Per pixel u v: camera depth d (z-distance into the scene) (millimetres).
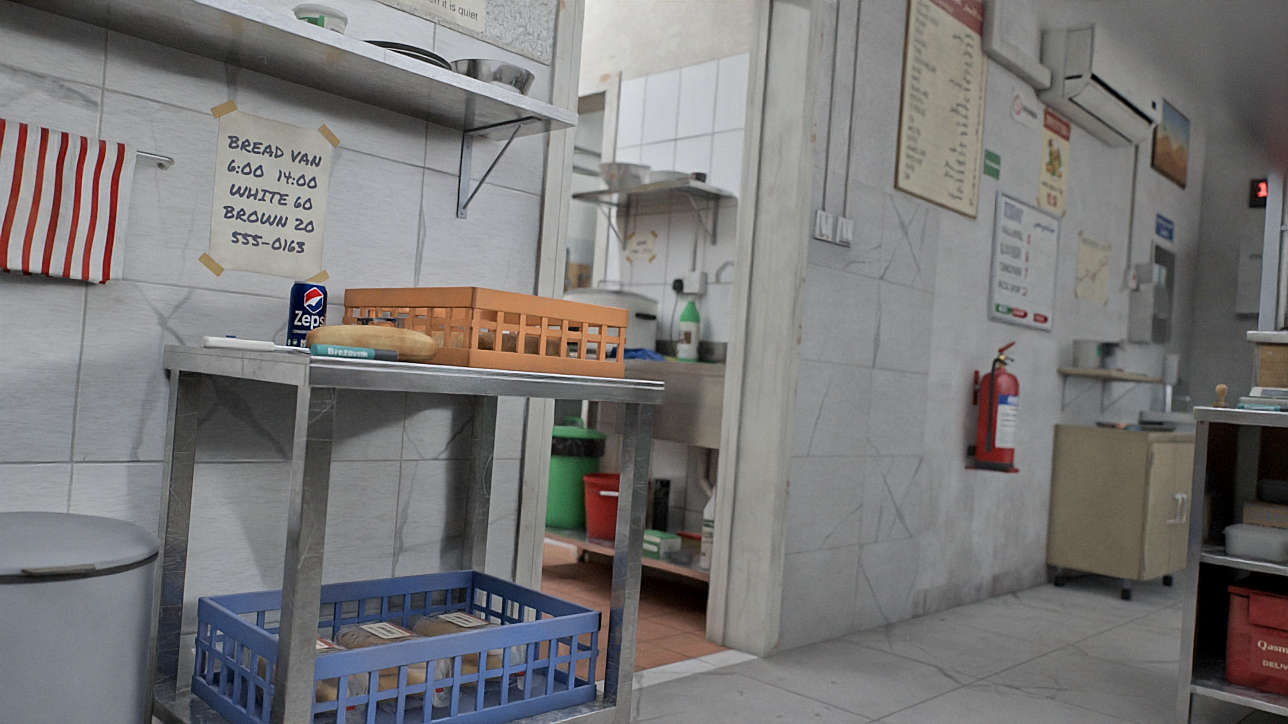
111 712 1220
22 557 1136
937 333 3570
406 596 1892
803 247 2911
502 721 1578
